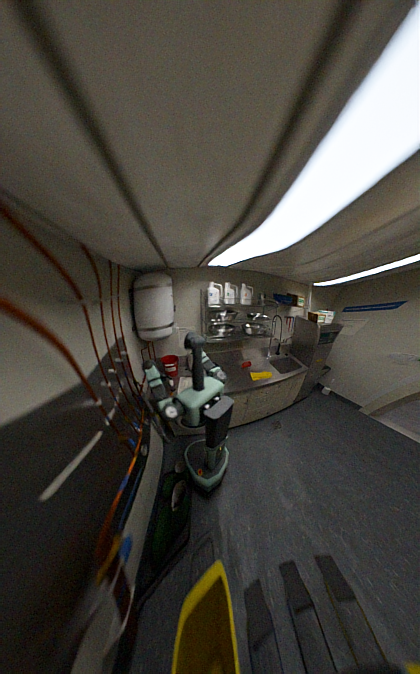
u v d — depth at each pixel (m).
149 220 0.278
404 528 1.137
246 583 0.880
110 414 0.520
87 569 0.526
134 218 0.278
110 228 0.312
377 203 0.349
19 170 0.268
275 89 0.171
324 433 1.471
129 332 1.070
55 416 0.333
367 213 0.368
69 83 0.193
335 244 0.466
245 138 0.184
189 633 0.710
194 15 0.150
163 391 0.688
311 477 1.160
